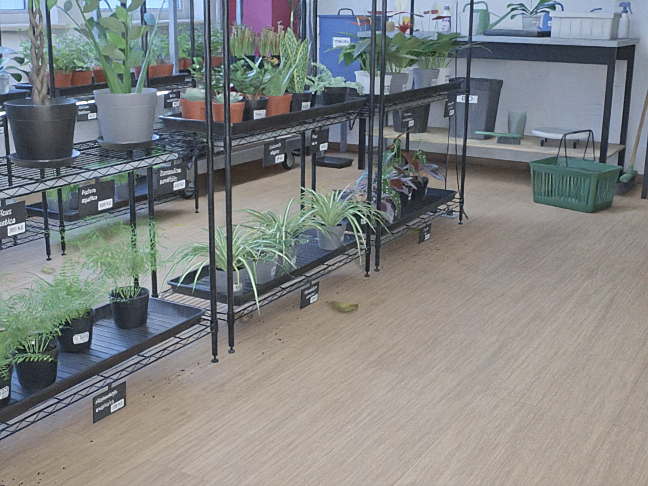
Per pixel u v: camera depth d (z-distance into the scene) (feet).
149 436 7.115
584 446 7.028
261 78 9.399
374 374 8.368
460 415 7.550
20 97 11.123
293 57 9.607
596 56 15.540
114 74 7.676
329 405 7.713
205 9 7.677
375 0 10.389
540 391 8.031
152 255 8.128
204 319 8.586
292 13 19.082
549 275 11.480
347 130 20.619
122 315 8.174
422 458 6.827
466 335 9.375
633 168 16.674
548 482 6.491
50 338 7.142
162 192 7.512
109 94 7.419
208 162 8.050
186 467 6.649
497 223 14.163
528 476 6.574
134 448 6.919
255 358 8.708
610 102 15.577
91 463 6.680
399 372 8.419
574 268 11.797
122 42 7.641
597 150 16.584
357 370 8.454
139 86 7.685
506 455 6.882
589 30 15.772
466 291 10.806
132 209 8.686
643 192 16.079
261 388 8.034
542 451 6.946
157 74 13.684
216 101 8.645
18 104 6.951
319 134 9.673
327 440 7.094
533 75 18.073
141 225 13.765
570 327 9.636
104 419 7.390
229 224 8.458
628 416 7.548
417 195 13.727
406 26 12.670
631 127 17.306
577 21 15.832
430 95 12.389
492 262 12.028
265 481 6.471
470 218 14.469
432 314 9.996
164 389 7.983
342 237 10.951
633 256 12.394
